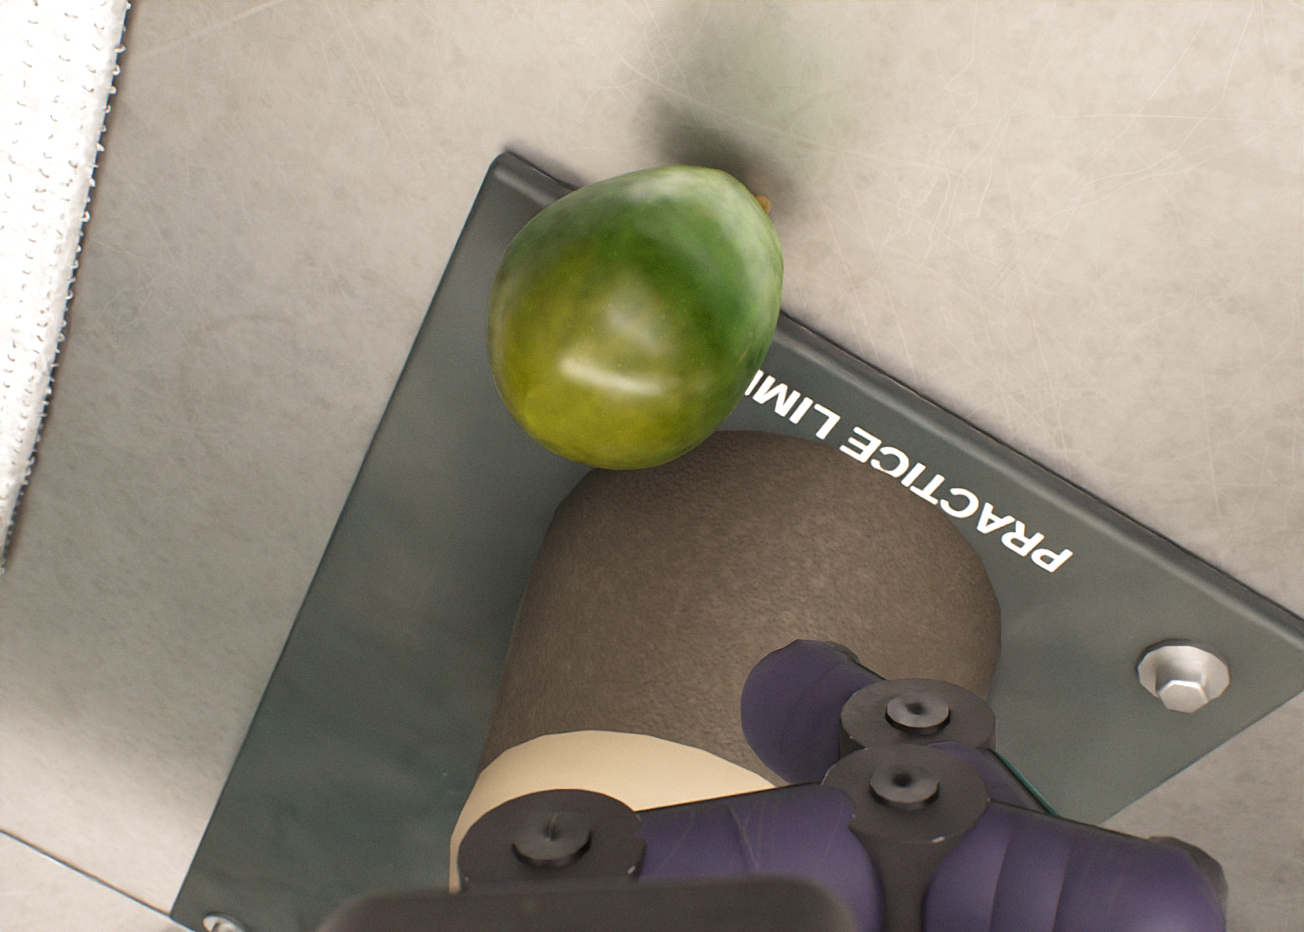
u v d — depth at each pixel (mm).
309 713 453
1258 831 368
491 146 297
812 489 308
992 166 267
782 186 283
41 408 396
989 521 314
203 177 327
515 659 326
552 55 279
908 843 83
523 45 279
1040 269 278
